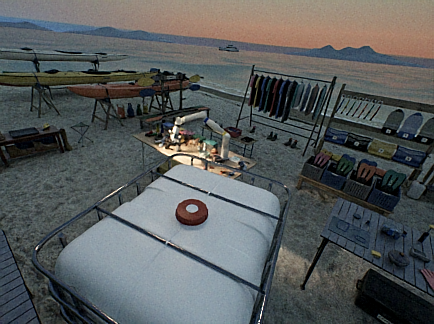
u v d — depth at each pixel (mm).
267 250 1227
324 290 2074
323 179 3283
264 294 845
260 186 3575
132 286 865
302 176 3463
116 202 2921
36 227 2435
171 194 1402
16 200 2788
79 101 7116
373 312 1871
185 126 5860
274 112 5368
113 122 5646
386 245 1678
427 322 1693
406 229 1862
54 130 3774
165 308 801
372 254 1571
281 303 1930
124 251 996
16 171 3349
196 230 1147
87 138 4377
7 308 1080
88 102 7105
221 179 1620
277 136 5796
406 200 3587
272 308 1886
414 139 3901
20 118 5323
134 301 823
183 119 2562
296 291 2041
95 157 3947
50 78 5479
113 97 5115
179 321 769
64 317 1075
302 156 4786
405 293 1890
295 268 2259
